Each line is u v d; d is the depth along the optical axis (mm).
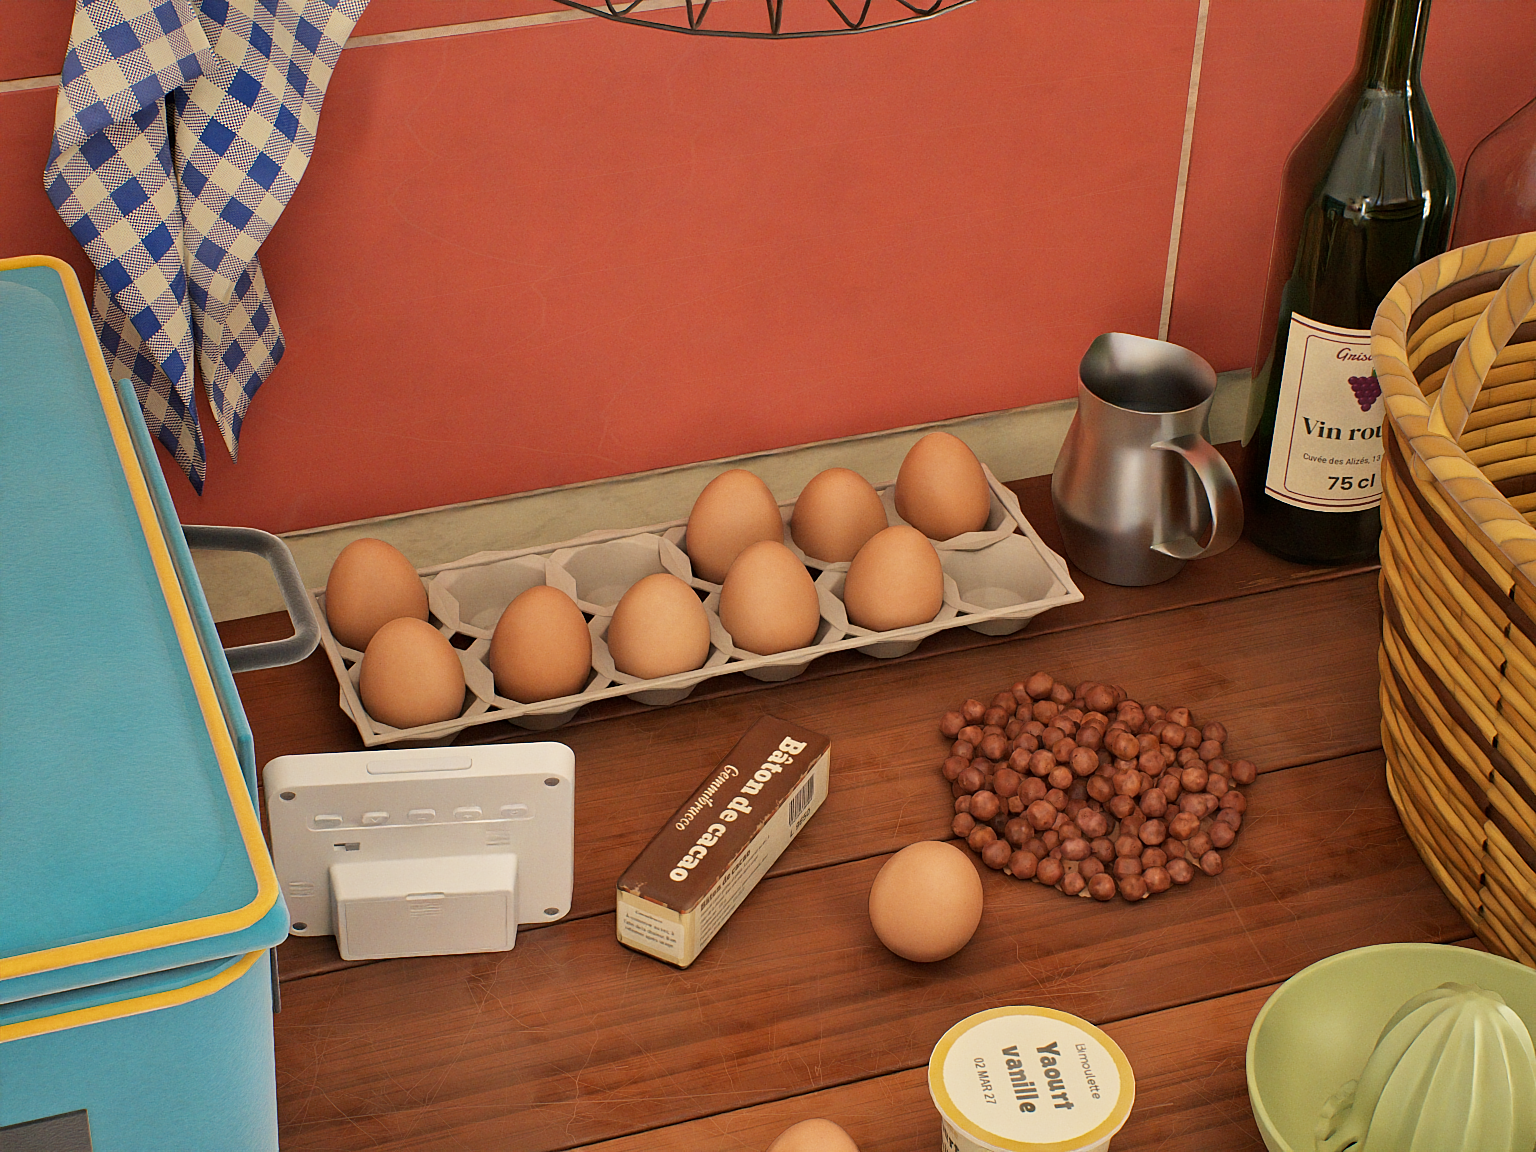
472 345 1347
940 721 1303
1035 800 1255
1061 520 1390
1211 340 1486
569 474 1404
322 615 1318
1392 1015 1130
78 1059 840
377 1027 1159
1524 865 1158
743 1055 1153
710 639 1315
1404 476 1177
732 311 1383
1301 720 1323
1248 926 1219
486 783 1143
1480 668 1146
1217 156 1424
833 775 1284
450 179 1296
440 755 1143
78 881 836
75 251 1257
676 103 1311
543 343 1359
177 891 838
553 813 1160
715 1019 1168
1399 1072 1052
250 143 1164
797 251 1376
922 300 1414
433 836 1161
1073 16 1353
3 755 874
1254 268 1470
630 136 1313
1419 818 1242
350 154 1274
